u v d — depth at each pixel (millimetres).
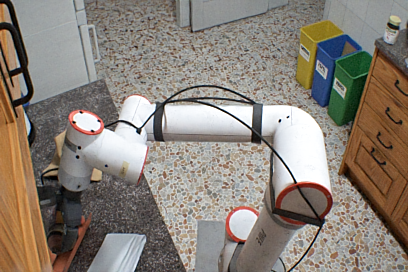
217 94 2993
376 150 2095
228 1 3519
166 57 3300
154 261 1103
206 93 3000
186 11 3536
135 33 3545
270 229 850
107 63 3251
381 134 2026
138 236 1088
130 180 850
